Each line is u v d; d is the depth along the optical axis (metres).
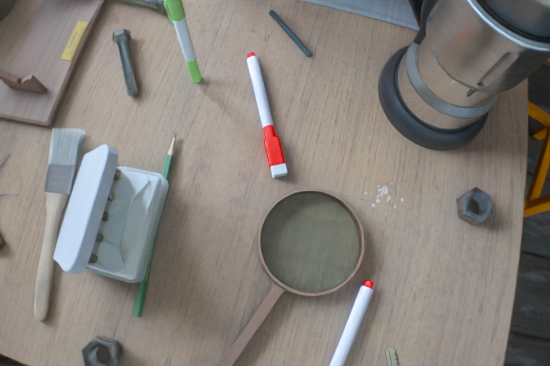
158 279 0.338
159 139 0.373
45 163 0.365
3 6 0.402
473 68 0.262
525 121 0.386
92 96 0.385
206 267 0.341
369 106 0.386
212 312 0.331
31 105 0.369
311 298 0.336
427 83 0.323
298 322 0.330
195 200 0.357
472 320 0.331
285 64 0.397
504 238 0.351
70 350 0.318
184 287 0.336
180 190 0.359
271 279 0.339
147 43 0.402
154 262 0.341
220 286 0.337
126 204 0.329
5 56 0.399
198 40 0.404
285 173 0.357
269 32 0.407
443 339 0.326
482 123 0.364
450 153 0.374
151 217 0.331
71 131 0.366
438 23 0.269
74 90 0.387
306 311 0.332
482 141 0.378
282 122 0.379
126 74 0.378
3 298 0.328
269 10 0.416
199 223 0.352
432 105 0.329
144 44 0.402
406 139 0.377
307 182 0.363
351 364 0.320
